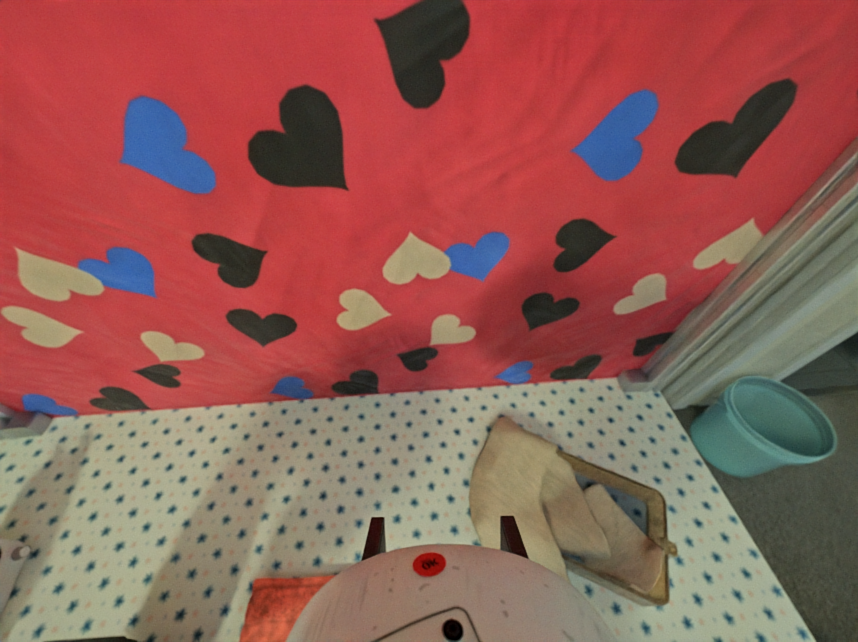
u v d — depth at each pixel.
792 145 0.279
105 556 0.391
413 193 0.282
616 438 0.489
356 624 0.062
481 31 0.206
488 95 0.232
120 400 0.480
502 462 0.429
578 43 0.215
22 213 0.267
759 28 0.217
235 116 0.229
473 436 0.489
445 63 0.217
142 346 0.397
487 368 0.500
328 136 0.243
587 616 0.067
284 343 0.415
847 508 1.259
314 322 0.391
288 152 0.249
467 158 0.264
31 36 0.191
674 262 0.368
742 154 0.281
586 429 0.498
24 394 0.449
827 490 1.298
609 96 0.239
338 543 0.402
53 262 0.302
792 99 0.252
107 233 0.286
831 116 0.264
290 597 0.351
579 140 0.261
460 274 0.355
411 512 0.424
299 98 0.224
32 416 0.472
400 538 0.406
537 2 0.199
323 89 0.222
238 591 0.372
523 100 0.237
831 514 1.245
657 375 0.504
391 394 0.531
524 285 0.375
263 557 0.392
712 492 0.444
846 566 1.143
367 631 0.060
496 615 0.060
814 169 0.297
